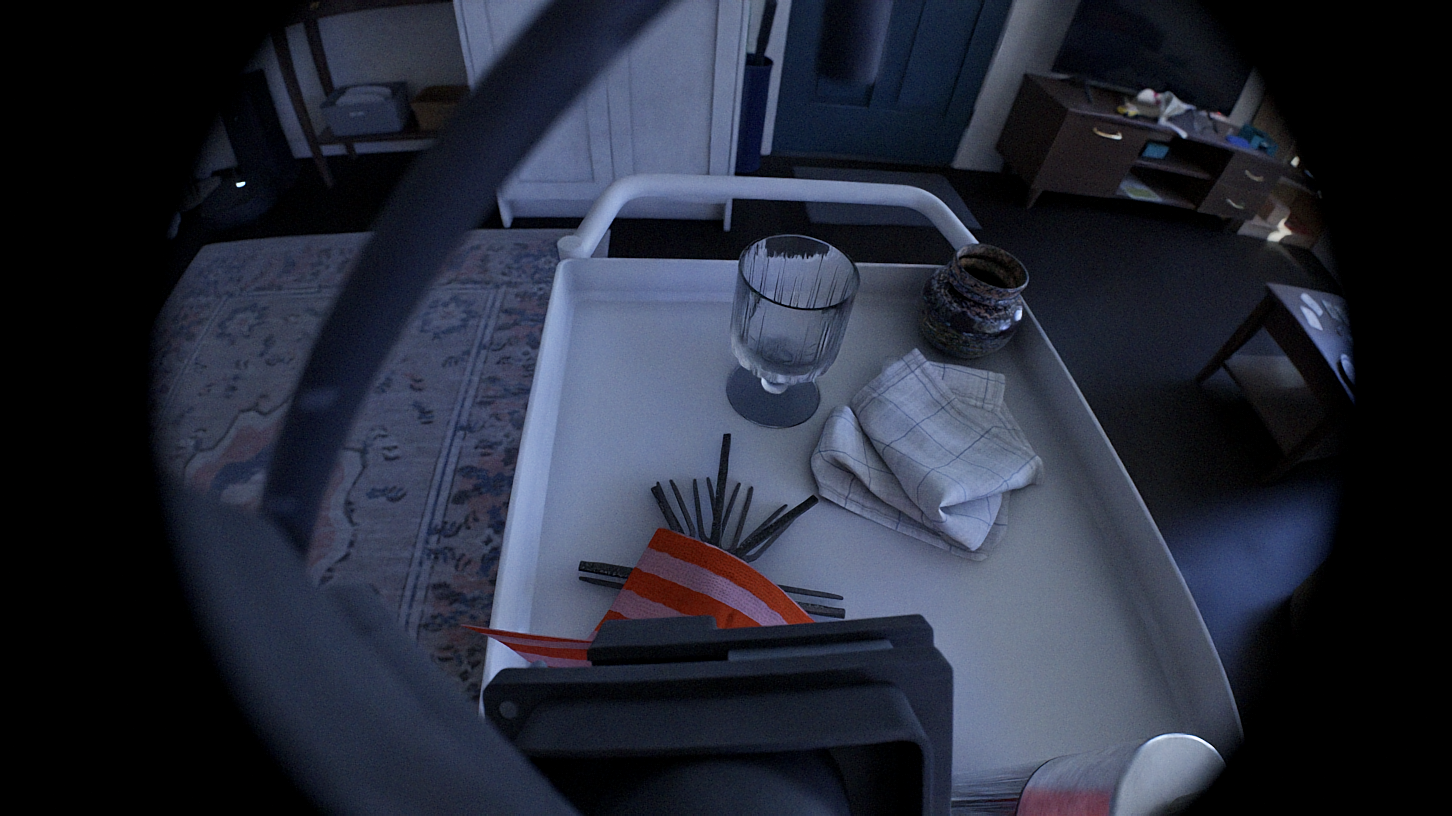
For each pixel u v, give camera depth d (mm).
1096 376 1659
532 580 307
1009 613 323
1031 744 273
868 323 486
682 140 1674
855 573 331
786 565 330
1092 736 277
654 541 317
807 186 525
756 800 83
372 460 1197
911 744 101
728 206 1874
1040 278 1981
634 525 337
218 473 1112
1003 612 323
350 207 1844
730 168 1762
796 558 334
